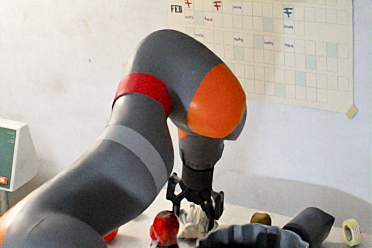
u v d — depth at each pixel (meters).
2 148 2.653
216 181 2.482
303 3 2.253
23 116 2.747
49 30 2.633
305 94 2.303
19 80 2.724
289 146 2.357
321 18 2.240
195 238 2.230
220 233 2.054
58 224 1.389
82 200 1.476
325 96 2.280
